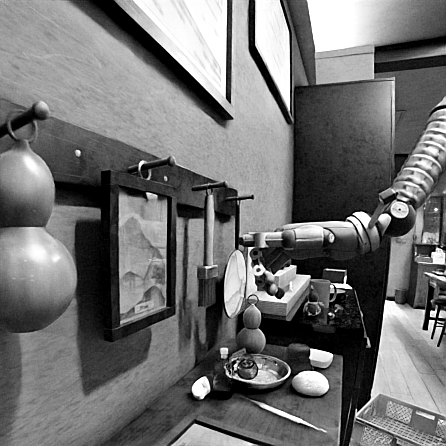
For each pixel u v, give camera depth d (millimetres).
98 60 367
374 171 1632
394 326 3715
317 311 932
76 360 388
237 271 808
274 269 679
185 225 633
